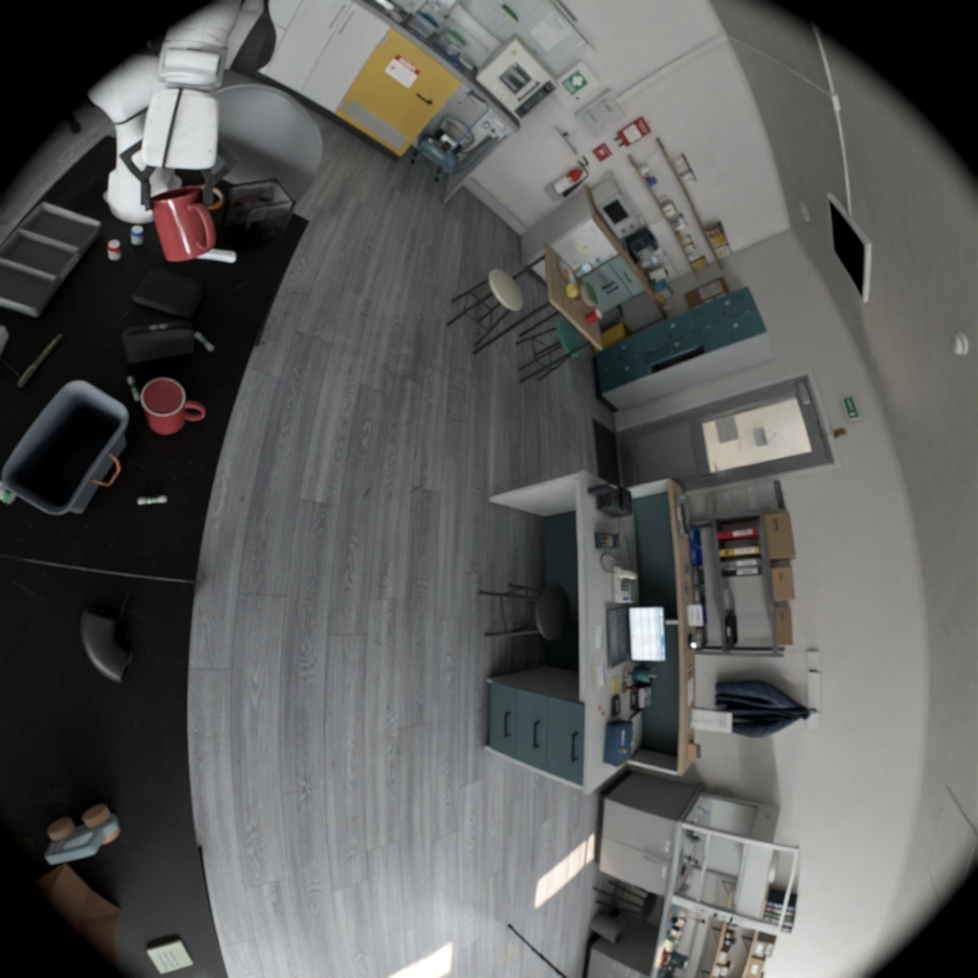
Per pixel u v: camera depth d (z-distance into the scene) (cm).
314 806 117.7
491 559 217.4
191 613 55.0
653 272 331.2
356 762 135.5
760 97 139.1
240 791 100.0
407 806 146.8
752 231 279.4
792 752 212.5
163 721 47.0
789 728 219.9
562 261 207.0
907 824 128.9
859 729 181.0
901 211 80.4
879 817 146.7
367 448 167.7
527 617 233.0
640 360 333.4
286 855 103.2
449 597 189.5
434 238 226.8
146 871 34.9
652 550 197.3
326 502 148.9
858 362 219.3
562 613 187.5
